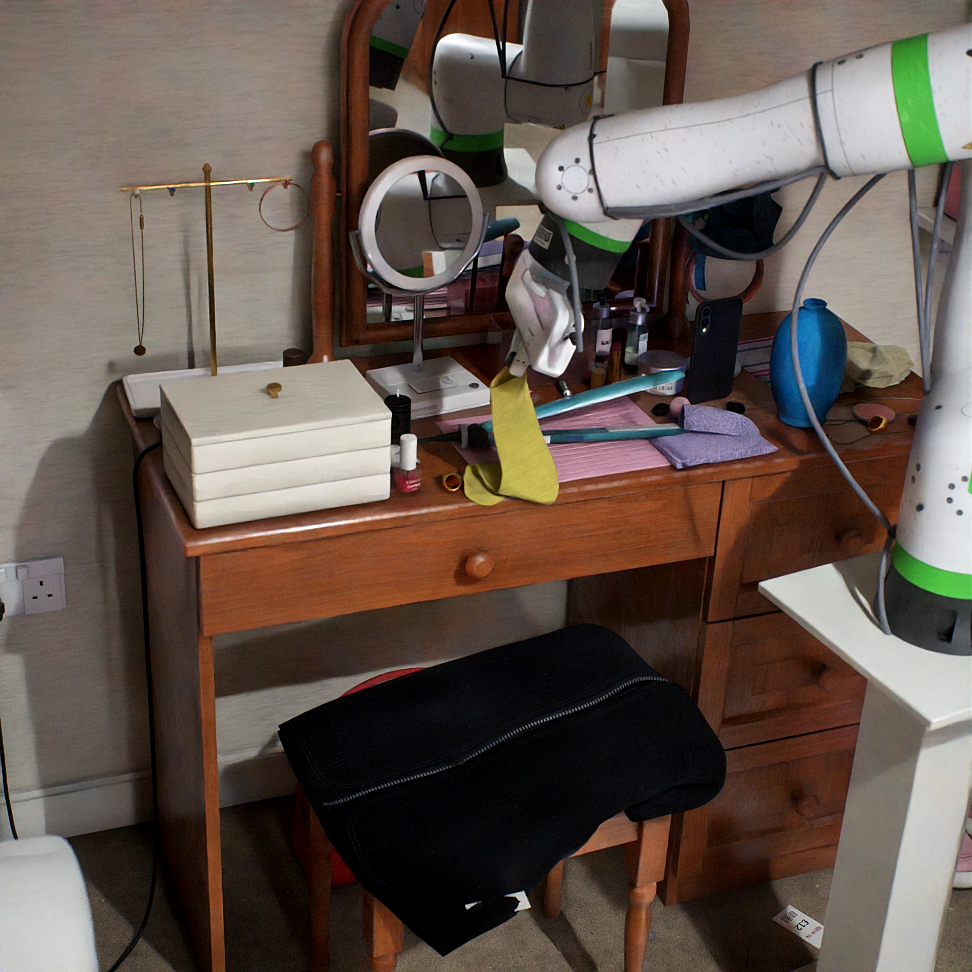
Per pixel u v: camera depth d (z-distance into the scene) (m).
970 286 1.889
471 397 2.323
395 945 2.108
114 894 2.575
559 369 1.948
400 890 2.033
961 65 1.610
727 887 2.635
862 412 2.359
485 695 2.213
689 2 2.415
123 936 2.499
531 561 2.188
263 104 2.270
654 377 2.236
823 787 2.574
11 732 2.578
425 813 2.050
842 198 2.656
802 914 2.600
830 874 2.683
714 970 2.490
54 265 2.272
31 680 2.549
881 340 2.811
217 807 2.219
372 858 2.024
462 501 2.104
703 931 2.560
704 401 2.373
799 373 1.896
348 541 2.078
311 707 2.751
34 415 2.359
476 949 2.507
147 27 2.172
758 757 2.495
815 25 2.501
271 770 2.762
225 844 2.684
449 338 2.529
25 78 2.149
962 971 2.510
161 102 2.222
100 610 2.535
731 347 2.352
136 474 2.184
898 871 2.012
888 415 2.355
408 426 2.240
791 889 2.649
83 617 2.531
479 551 2.124
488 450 2.217
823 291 2.725
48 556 2.465
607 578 2.644
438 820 2.045
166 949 2.480
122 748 2.661
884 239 2.720
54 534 2.452
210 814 2.220
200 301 2.366
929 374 1.920
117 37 2.165
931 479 1.798
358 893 2.600
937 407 1.856
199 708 2.151
